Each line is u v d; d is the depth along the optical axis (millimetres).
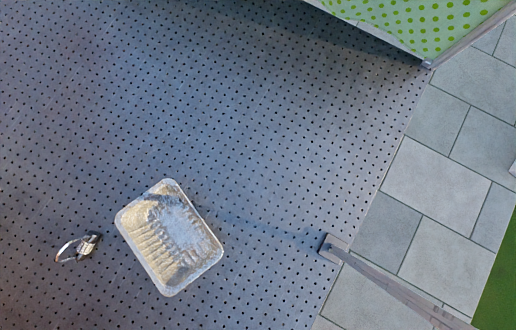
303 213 620
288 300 587
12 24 693
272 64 683
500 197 1430
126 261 597
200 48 688
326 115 661
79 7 704
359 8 663
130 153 639
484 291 1346
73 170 630
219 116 657
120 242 603
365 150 647
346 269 1357
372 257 1369
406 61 689
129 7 706
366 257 1369
